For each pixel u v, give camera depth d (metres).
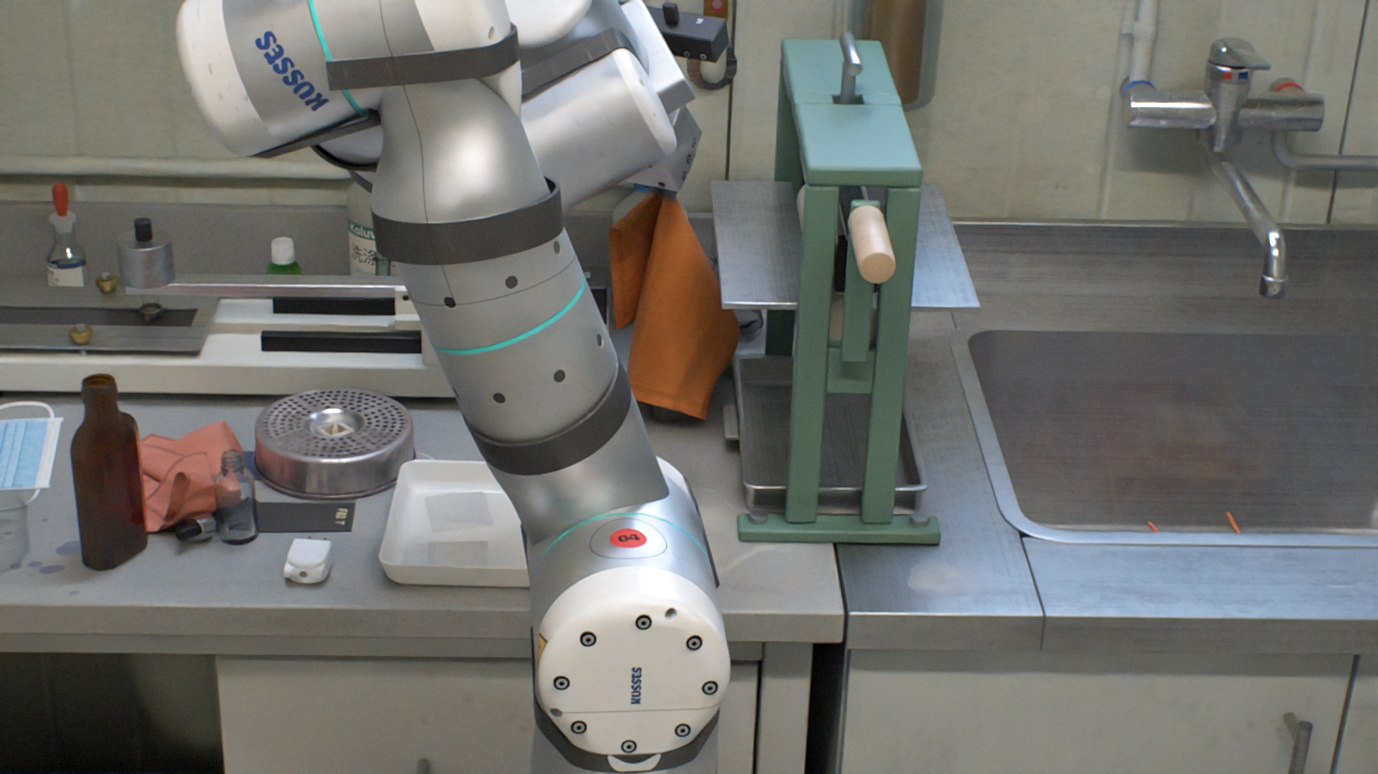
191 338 2.014
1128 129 2.243
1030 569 1.813
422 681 1.806
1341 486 2.289
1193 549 1.846
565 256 1.330
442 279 1.299
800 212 1.975
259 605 1.732
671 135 1.643
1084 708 1.818
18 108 2.208
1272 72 2.218
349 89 1.256
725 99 2.219
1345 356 2.227
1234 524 2.252
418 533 1.829
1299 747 1.788
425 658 1.802
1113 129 2.244
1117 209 2.284
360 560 1.794
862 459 1.961
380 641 1.789
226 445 1.909
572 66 1.625
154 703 2.548
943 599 1.767
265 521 1.843
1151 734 1.832
